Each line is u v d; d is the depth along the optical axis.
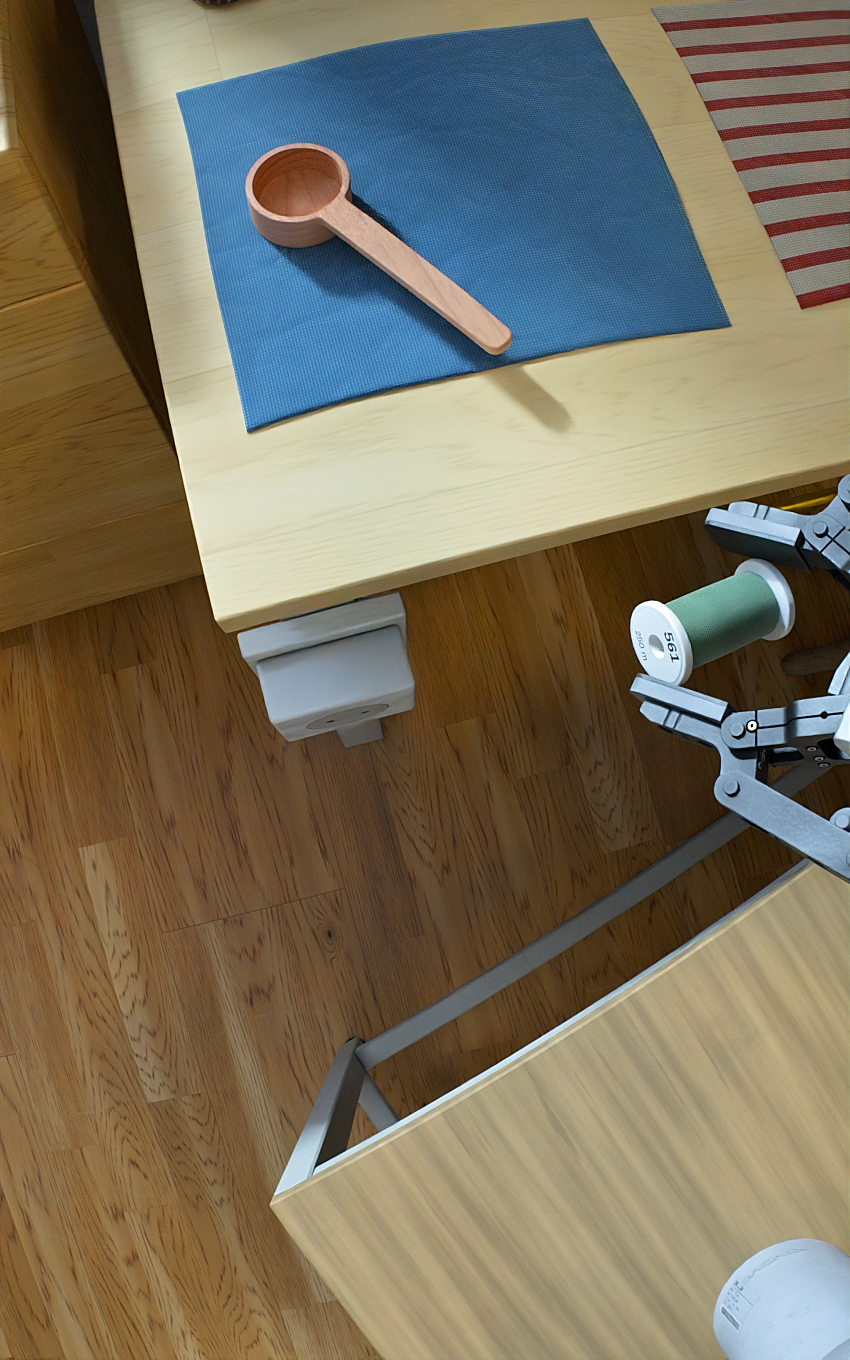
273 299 0.508
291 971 1.158
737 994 0.564
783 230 0.519
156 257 0.515
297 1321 1.071
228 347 0.504
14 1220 1.090
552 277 0.511
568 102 0.535
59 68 0.641
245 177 0.523
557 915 1.171
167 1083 1.130
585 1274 0.531
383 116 0.532
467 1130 0.549
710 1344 0.520
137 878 1.177
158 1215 1.097
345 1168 0.544
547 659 1.229
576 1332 0.523
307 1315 1.073
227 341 0.504
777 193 0.524
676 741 1.211
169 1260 1.085
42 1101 1.122
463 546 0.484
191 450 0.493
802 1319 0.434
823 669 1.155
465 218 0.518
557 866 1.182
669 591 1.246
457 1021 1.147
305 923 1.169
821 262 0.516
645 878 1.051
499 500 0.488
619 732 1.213
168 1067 1.134
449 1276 0.531
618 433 0.495
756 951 0.569
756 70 0.544
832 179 0.528
